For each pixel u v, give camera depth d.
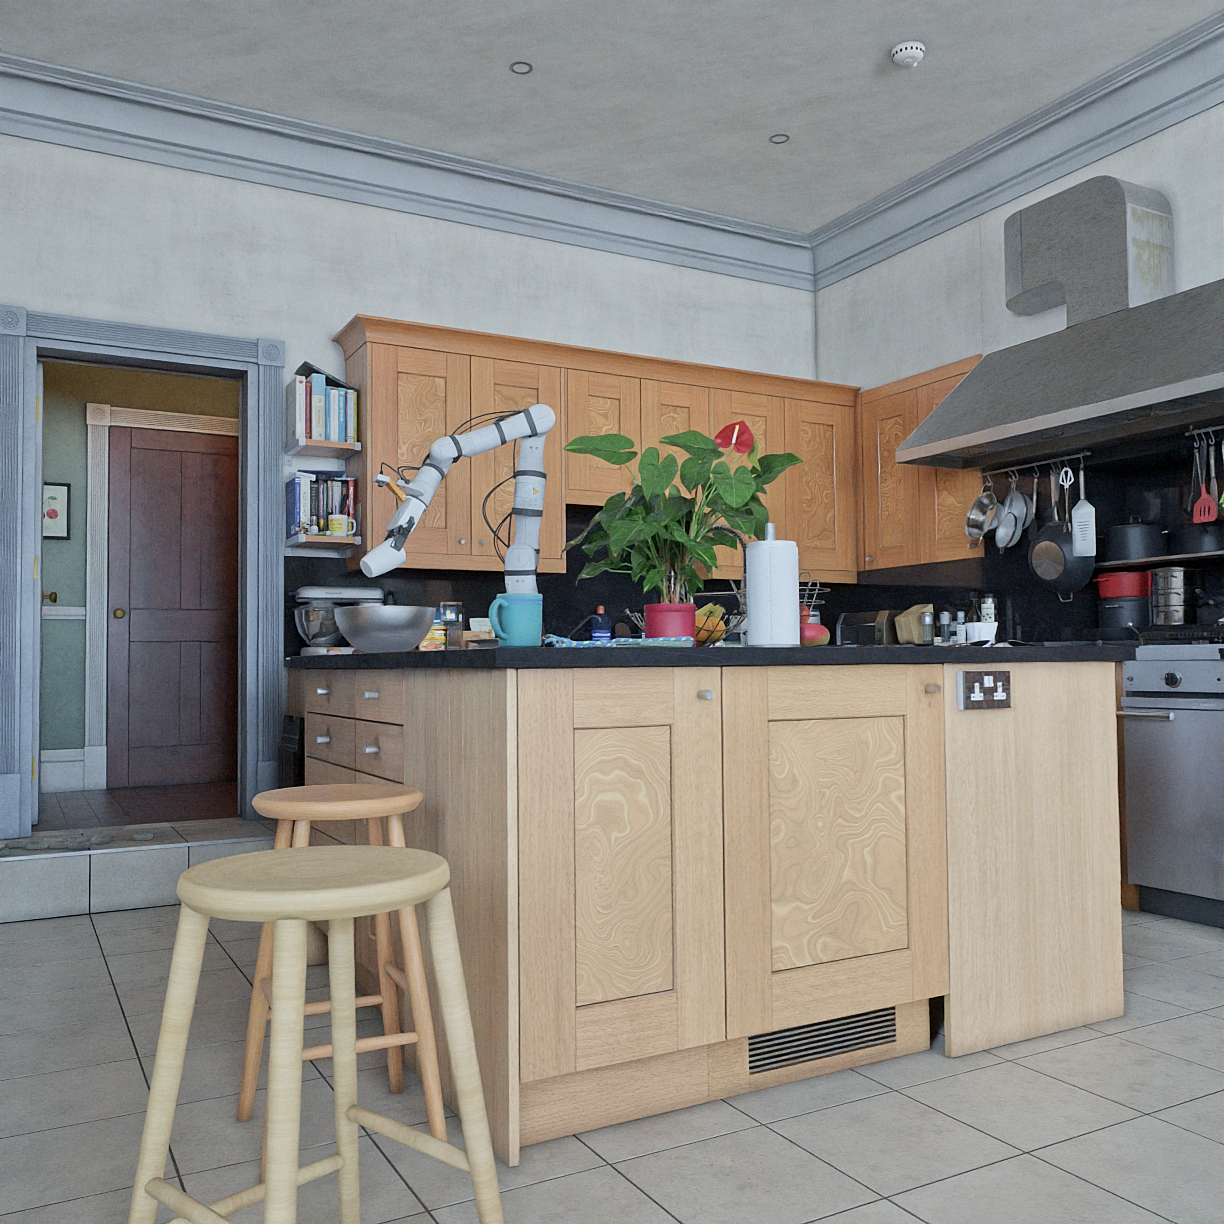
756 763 2.218
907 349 5.669
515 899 1.955
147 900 4.052
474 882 2.087
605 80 4.403
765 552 2.855
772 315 6.172
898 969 2.378
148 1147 1.303
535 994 1.967
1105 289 4.326
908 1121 2.113
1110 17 4.003
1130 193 4.272
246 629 4.747
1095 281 4.366
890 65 4.312
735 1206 1.789
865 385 5.945
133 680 6.075
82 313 4.477
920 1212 1.763
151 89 4.415
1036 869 2.594
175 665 6.182
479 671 2.076
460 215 5.274
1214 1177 1.873
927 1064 2.409
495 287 5.363
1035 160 4.929
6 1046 2.579
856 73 4.369
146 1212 1.303
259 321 4.815
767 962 2.212
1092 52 4.233
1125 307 4.247
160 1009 2.847
